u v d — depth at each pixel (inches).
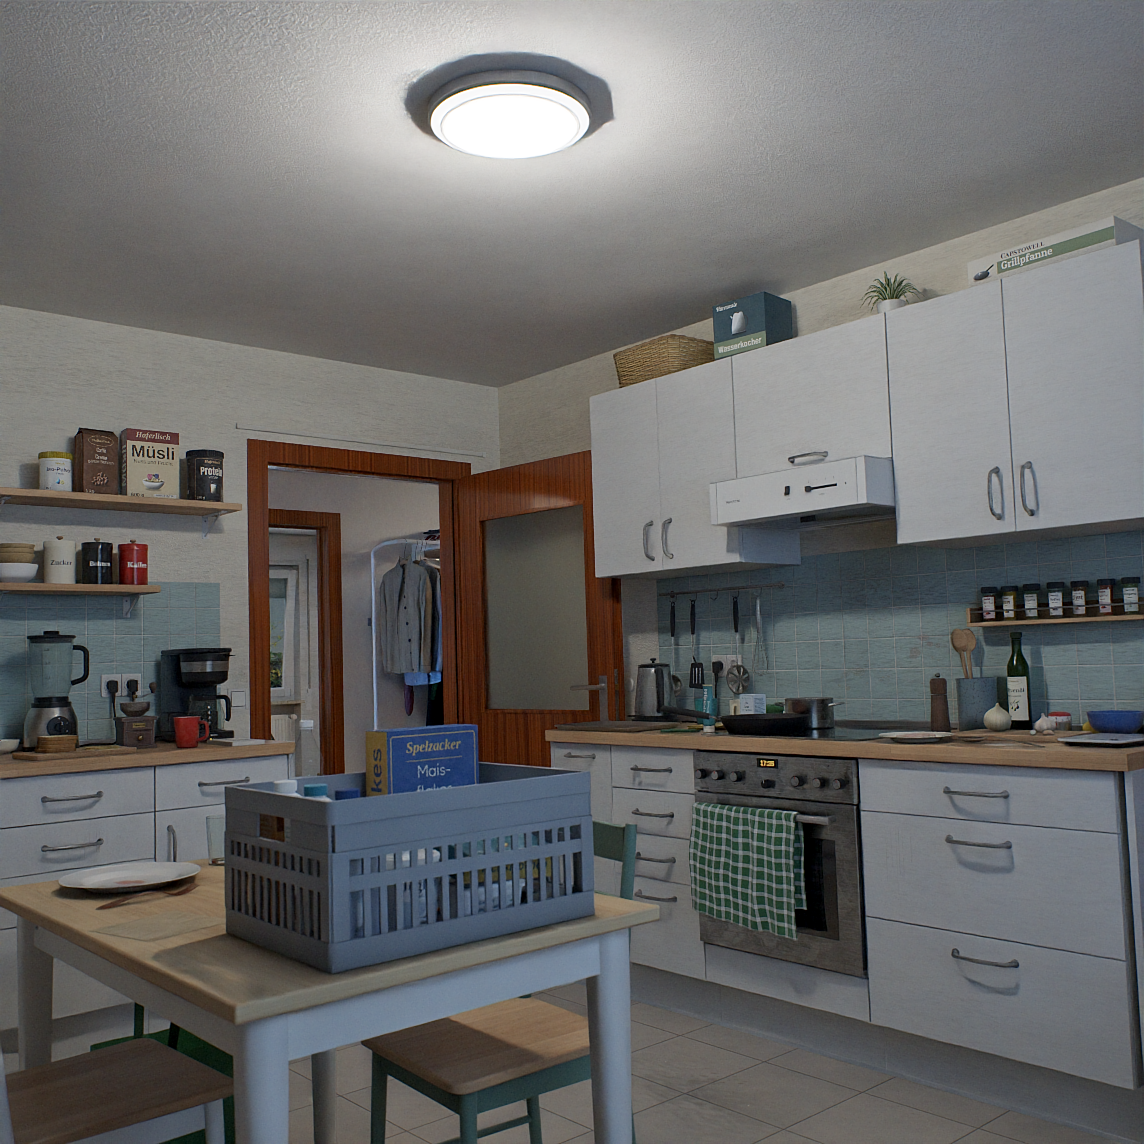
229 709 159.26
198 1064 81.02
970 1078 115.98
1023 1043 109.21
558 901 70.65
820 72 99.99
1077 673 129.01
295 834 64.00
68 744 138.84
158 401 169.11
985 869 112.54
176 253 138.52
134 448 162.30
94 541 161.52
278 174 117.23
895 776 120.41
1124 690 125.06
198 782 145.61
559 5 88.50
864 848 123.08
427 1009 65.12
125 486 161.75
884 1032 123.66
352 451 189.80
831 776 125.47
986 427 123.96
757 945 132.72
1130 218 125.73
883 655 148.16
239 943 67.98
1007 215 134.63
